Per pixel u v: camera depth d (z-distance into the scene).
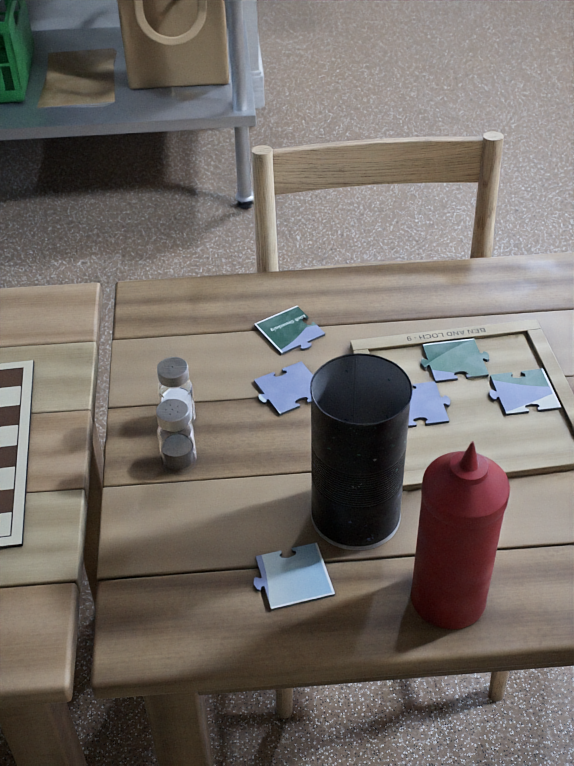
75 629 1.088
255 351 1.371
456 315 1.416
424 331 1.393
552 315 1.411
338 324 1.409
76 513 1.183
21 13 2.759
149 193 2.946
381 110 3.246
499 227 2.797
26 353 1.378
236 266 2.700
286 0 3.818
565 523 1.159
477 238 1.607
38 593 1.107
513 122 3.179
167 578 1.117
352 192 2.930
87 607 1.965
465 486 0.939
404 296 1.446
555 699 1.812
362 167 1.543
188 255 2.737
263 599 1.095
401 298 1.443
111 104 2.711
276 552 1.133
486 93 3.307
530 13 3.700
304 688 1.835
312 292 1.456
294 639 1.060
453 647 1.050
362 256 2.719
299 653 1.049
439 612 1.048
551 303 1.429
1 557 1.141
